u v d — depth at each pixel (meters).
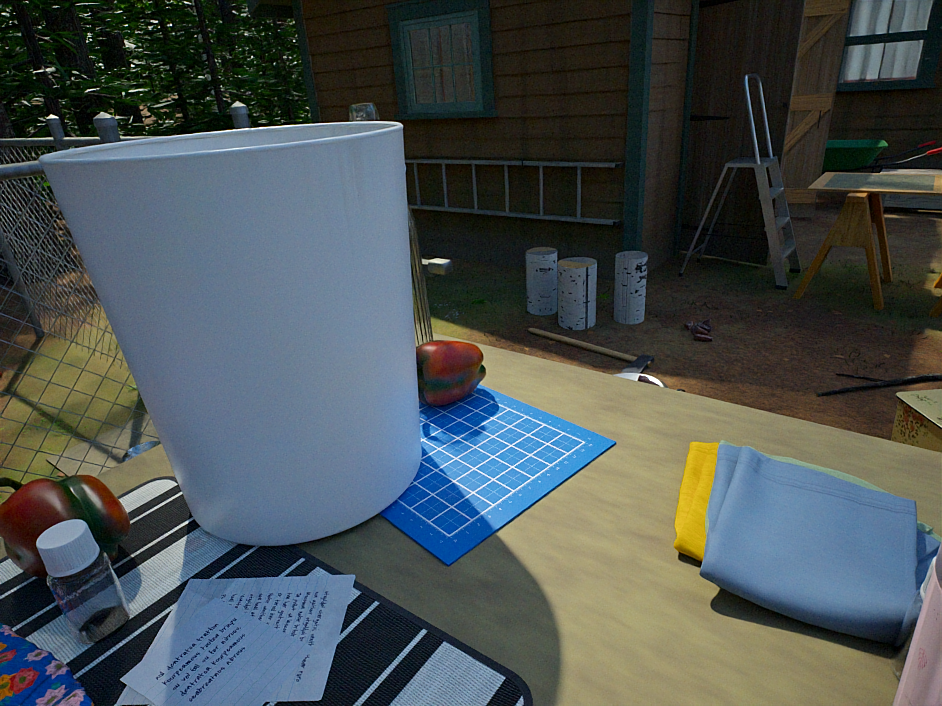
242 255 0.362
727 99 4.136
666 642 0.376
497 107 4.336
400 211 0.445
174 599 0.434
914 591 0.370
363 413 0.452
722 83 4.127
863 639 0.369
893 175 3.645
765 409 2.567
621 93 3.775
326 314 0.402
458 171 4.760
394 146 0.421
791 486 0.466
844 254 4.481
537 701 0.346
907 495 0.485
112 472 0.595
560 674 0.361
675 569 0.430
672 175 4.410
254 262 0.366
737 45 3.972
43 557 0.373
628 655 0.370
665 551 0.447
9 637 0.407
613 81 3.771
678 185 4.528
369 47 4.819
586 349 3.241
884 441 0.555
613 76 3.762
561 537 0.468
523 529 0.479
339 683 0.363
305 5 5.067
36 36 7.408
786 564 0.397
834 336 3.187
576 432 0.600
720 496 0.457
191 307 0.373
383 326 0.445
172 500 0.542
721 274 4.250
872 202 3.837
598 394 0.672
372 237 0.412
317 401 0.423
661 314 3.637
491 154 4.514
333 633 0.396
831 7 4.825
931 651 0.164
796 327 3.327
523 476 0.540
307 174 0.360
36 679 0.371
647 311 3.698
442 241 5.156
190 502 0.486
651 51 3.640
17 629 0.418
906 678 0.179
